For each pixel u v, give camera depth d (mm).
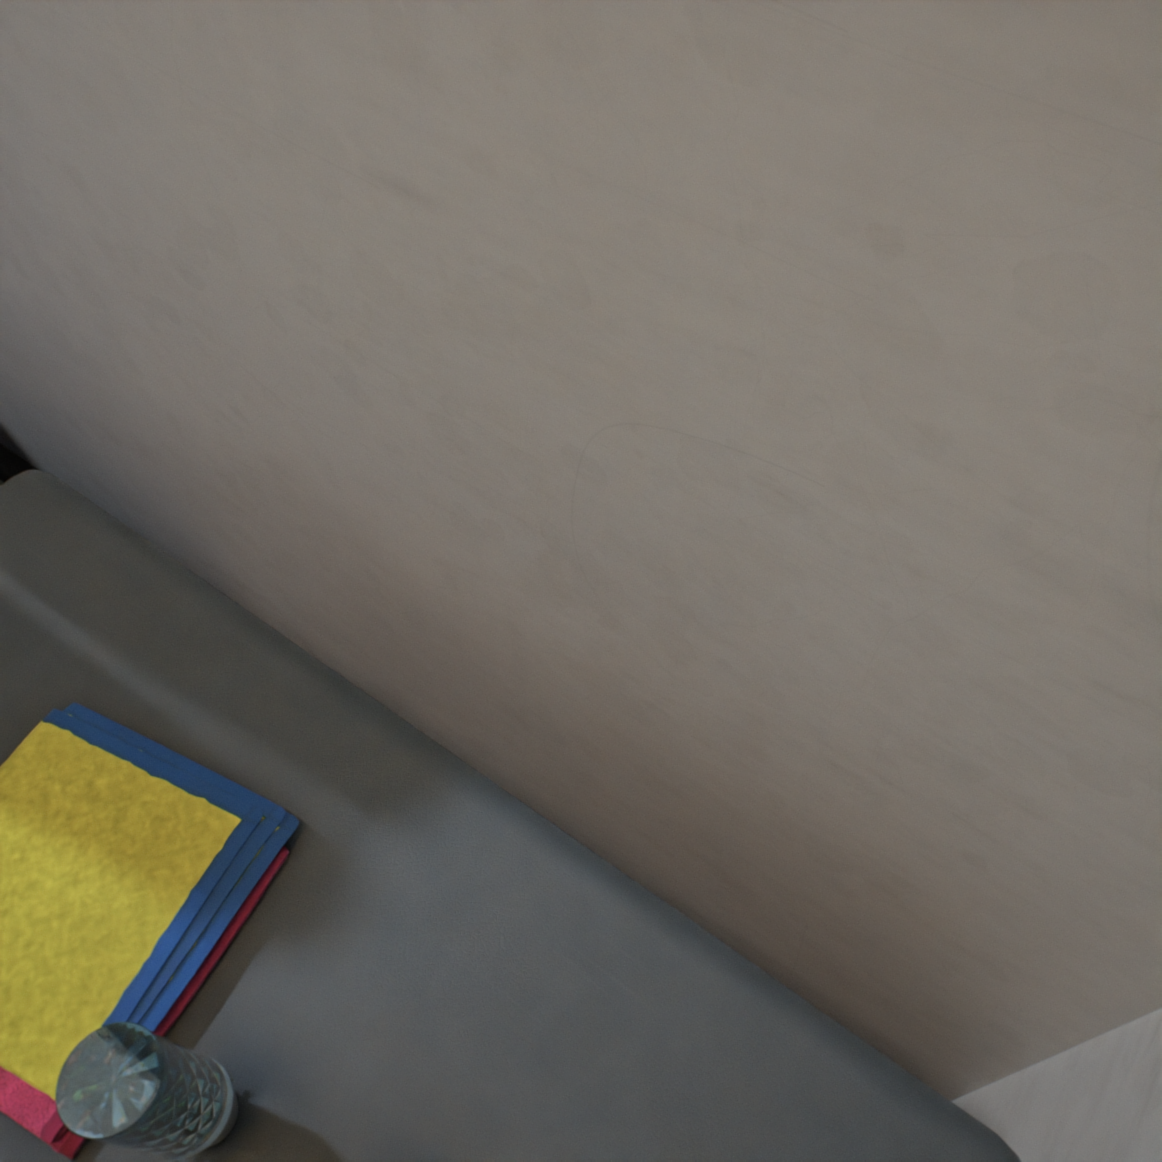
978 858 477
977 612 356
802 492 368
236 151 438
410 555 645
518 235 364
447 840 439
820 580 399
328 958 412
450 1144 374
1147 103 212
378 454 567
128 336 676
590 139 312
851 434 332
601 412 409
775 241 296
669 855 753
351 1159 372
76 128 512
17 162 586
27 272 708
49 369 844
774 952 764
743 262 309
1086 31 209
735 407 358
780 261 300
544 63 302
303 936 417
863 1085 382
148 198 518
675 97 282
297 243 461
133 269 593
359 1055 391
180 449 781
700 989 403
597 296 361
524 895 425
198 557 988
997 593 343
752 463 374
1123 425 269
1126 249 236
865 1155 369
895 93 243
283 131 406
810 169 272
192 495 849
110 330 689
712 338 340
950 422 304
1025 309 262
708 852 697
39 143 551
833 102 255
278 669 489
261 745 467
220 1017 400
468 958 411
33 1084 378
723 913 772
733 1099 380
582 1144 373
